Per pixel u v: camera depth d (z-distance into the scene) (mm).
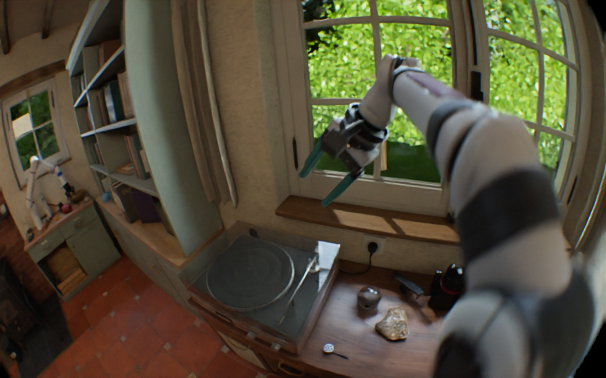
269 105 724
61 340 678
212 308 569
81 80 1049
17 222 820
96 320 1058
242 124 772
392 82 188
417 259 675
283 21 628
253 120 743
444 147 91
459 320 50
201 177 870
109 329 1027
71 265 1398
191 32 587
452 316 57
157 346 1017
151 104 650
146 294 1450
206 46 622
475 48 376
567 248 270
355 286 683
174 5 574
